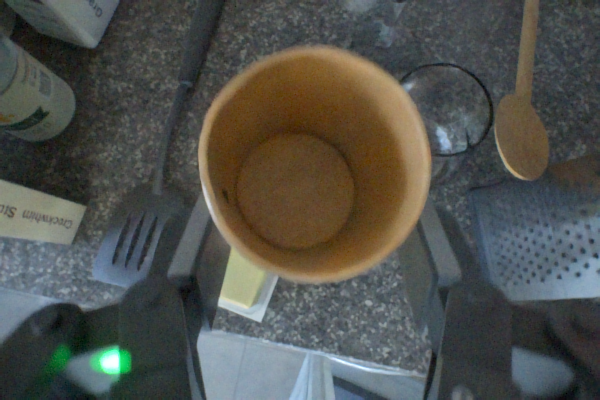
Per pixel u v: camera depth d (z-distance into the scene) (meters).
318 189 0.158
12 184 0.289
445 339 0.073
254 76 0.102
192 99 0.404
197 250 0.094
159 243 0.374
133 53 0.416
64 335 0.074
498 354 0.070
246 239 0.110
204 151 0.096
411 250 0.106
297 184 0.158
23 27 0.426
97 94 0.407
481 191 0.352
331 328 0.354
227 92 0.098
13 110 0.339
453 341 0.072
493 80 0.400
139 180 0.387
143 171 0.389
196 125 0.398
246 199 0.154
